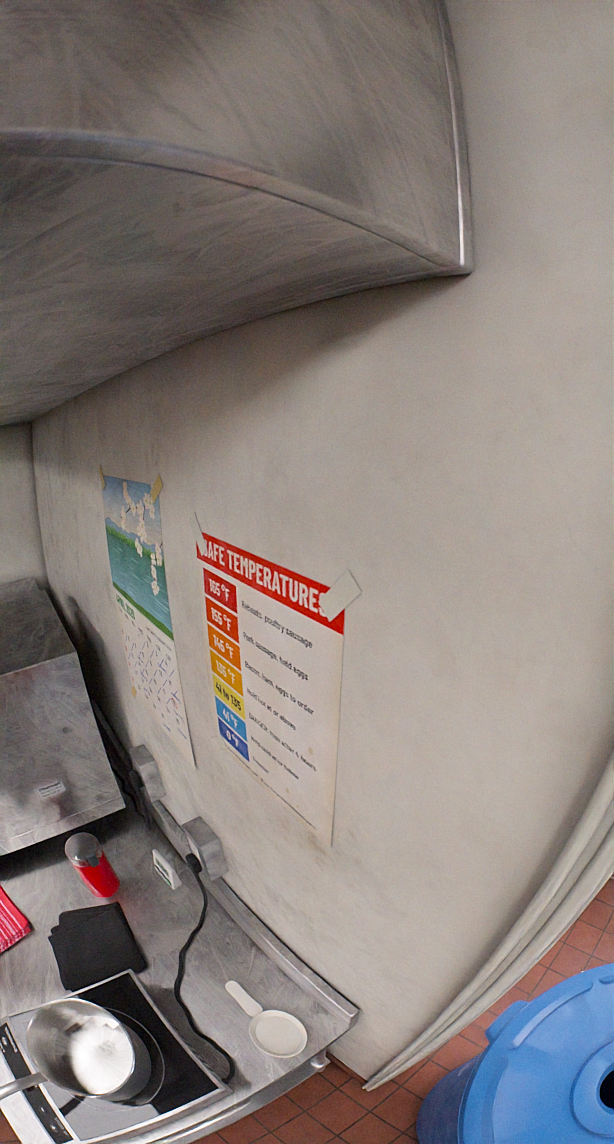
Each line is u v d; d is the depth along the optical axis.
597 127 0.099
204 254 0.158
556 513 0.185
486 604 0.223
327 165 0.105
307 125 0.093
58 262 0.130
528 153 0.130
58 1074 0.240
